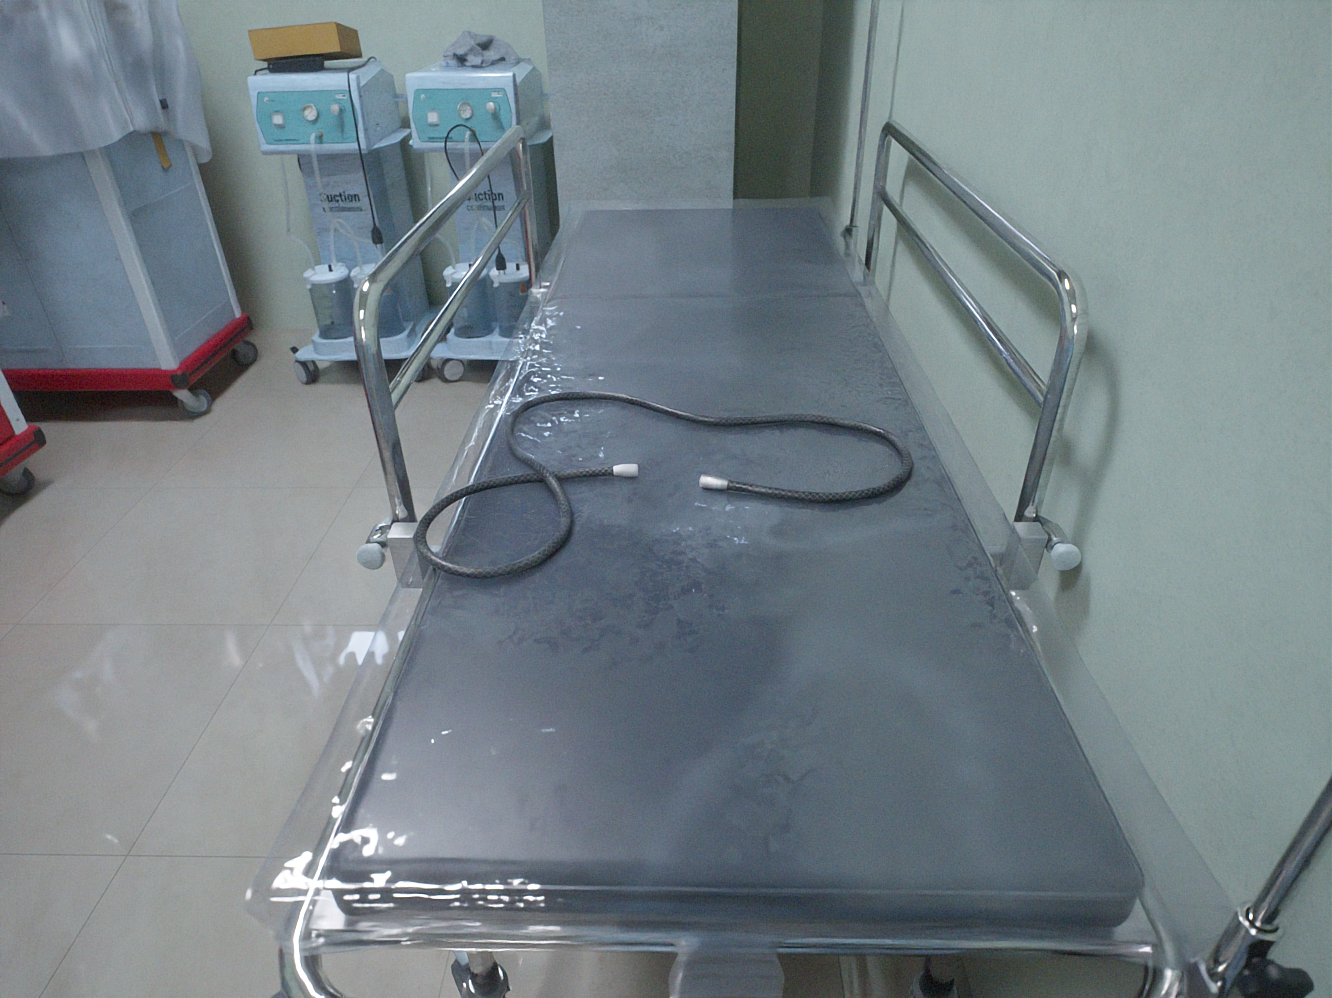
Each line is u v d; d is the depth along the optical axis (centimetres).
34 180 243.5
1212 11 67.9
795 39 269.1
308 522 233.7
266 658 188.8
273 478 253.7
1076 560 88.4
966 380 128.2
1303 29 57.9
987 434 119.2
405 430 277.7
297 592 208.1
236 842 149.7
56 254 255.1
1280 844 60.2
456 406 291.7
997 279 115.3
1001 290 113.8
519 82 258.9
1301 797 58.1
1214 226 67.7
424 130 260.0
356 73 258.4
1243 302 64.2
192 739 169.6
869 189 196.7
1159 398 75.6
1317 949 56.7
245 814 154.6
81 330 268.1
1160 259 75.4
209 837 150.7
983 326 105.2
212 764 164.3
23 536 230.5
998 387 114.9
